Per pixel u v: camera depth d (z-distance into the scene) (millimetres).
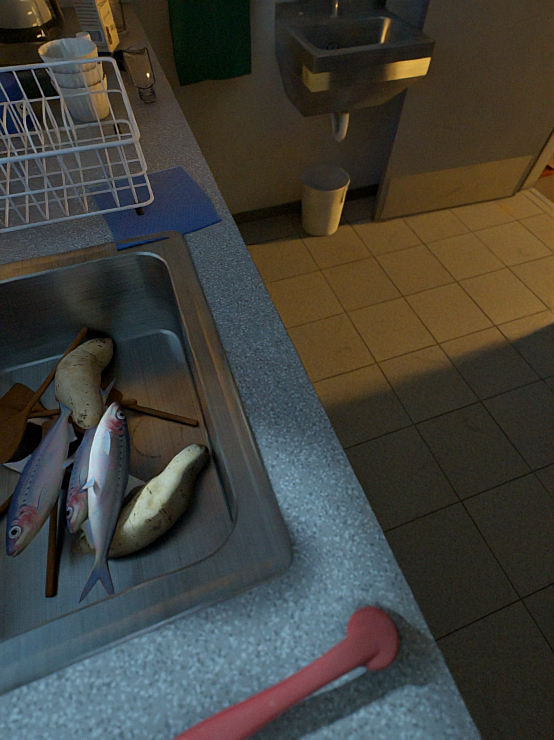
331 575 358
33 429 618
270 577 354
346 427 1434
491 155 1972
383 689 314
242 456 418
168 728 300
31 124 805
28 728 299
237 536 374
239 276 576
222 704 308
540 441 1413
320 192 1822
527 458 1377
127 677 316
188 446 577
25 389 650
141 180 711
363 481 1322
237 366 486
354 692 313
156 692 311
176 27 1302
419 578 1162
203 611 342
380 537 377
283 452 424
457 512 1270
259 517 384
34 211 656
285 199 2071
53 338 667
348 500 396
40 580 502
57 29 1088
